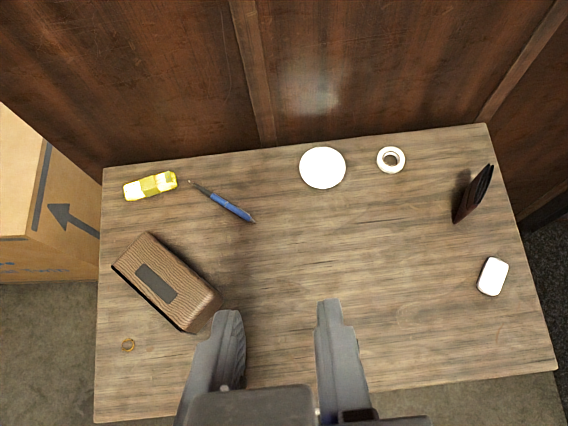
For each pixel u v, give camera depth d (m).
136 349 0.653
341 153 0.748
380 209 0.710
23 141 1.081
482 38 0.575
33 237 1.030
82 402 1.434
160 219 0.722
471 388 1.394
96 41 0.505
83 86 0.579
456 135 0.749
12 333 1.522
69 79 0.562
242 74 0.594
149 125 0.688
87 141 0.712
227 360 0.166
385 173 0.731
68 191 1.195
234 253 0.696
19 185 1.040
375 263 0.680
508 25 0.556
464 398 1.385
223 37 0.523
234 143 0.774
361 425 0.118
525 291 0.655
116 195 0.741
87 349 1.492
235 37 0.525
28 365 1.482
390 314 0.653
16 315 1.543
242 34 0.514
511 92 0.712
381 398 1.397
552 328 1.442
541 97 0.737
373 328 0.647
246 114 0.689
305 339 0.647
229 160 0.753
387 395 1.399
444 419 1.367
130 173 0.754
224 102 0.652
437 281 0.666
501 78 0.670
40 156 1.069
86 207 1.292
